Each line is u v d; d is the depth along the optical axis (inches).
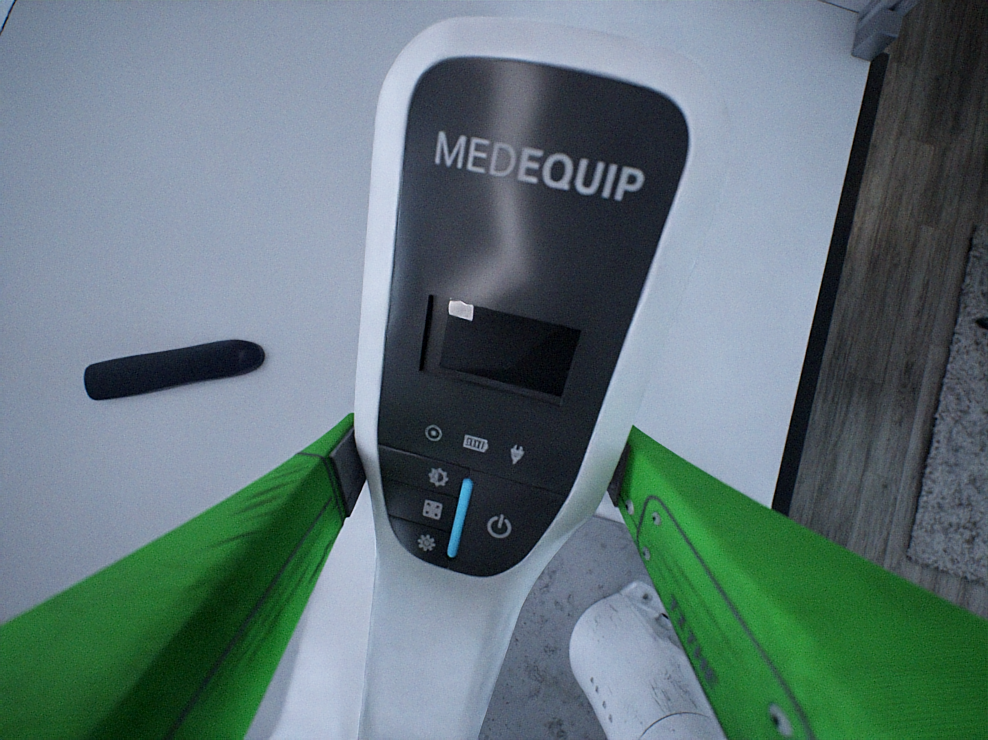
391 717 3.83
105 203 17.41
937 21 61.06
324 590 16.59
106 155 17.58
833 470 54.49
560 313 2.27
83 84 17.78
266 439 16.96
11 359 16.68
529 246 2.18
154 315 17.13
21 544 16.13
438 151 2.09
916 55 60.40
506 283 2.27
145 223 17.43
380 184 2.29
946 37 60.92
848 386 55.58
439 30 2.00
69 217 17.28
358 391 2.85
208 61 18.17
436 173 2.14
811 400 18.49
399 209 2.24
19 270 16.99
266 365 17.21
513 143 2.02
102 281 17.13
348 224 17.90
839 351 55.93
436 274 2.32
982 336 56.81
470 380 2.60
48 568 16.11
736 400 18.18
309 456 2.72
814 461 54.46
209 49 18.21
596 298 2.21
